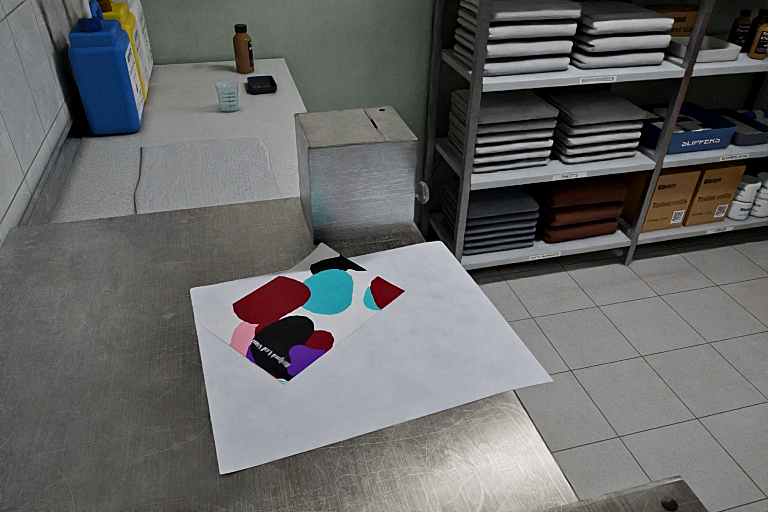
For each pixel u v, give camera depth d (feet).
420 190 2.829
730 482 5.657
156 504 1.619
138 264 2.560
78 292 2.389
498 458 1.768
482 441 1.819
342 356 2.113
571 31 6.554
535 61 6.649
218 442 1.784
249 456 1.752
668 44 6.979
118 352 2.108
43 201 3.761
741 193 8.720
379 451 1.780
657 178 7.864
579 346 7.204
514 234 8.021
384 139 2.534
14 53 3.753
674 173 8.118
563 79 6.625
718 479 5.681
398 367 2.073
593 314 7.721
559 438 6.046
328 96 7.525
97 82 4.704
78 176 4.362
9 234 2.737
